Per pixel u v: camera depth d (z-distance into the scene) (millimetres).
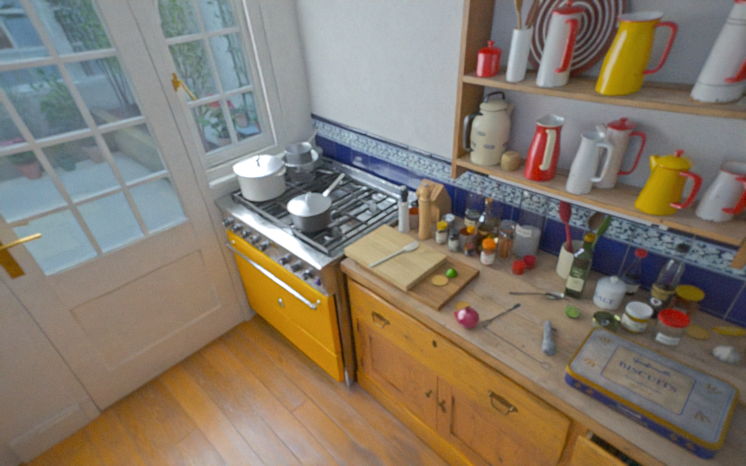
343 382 2534
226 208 2384
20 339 2120
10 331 2082
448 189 2179
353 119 2463
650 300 1587
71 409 2396
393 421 2327
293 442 2279
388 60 2100
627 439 1288
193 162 2313
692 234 1534
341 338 2262
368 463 2170
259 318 2991
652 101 1310
